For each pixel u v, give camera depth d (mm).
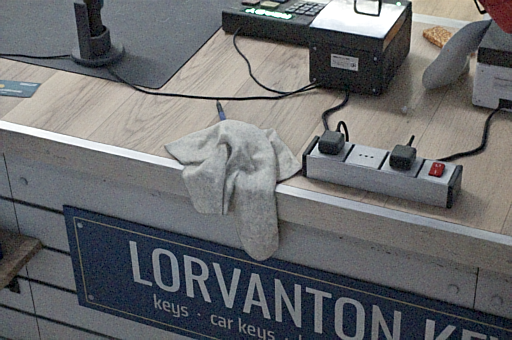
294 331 1843
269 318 1851
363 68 1850
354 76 1867
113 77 1967
